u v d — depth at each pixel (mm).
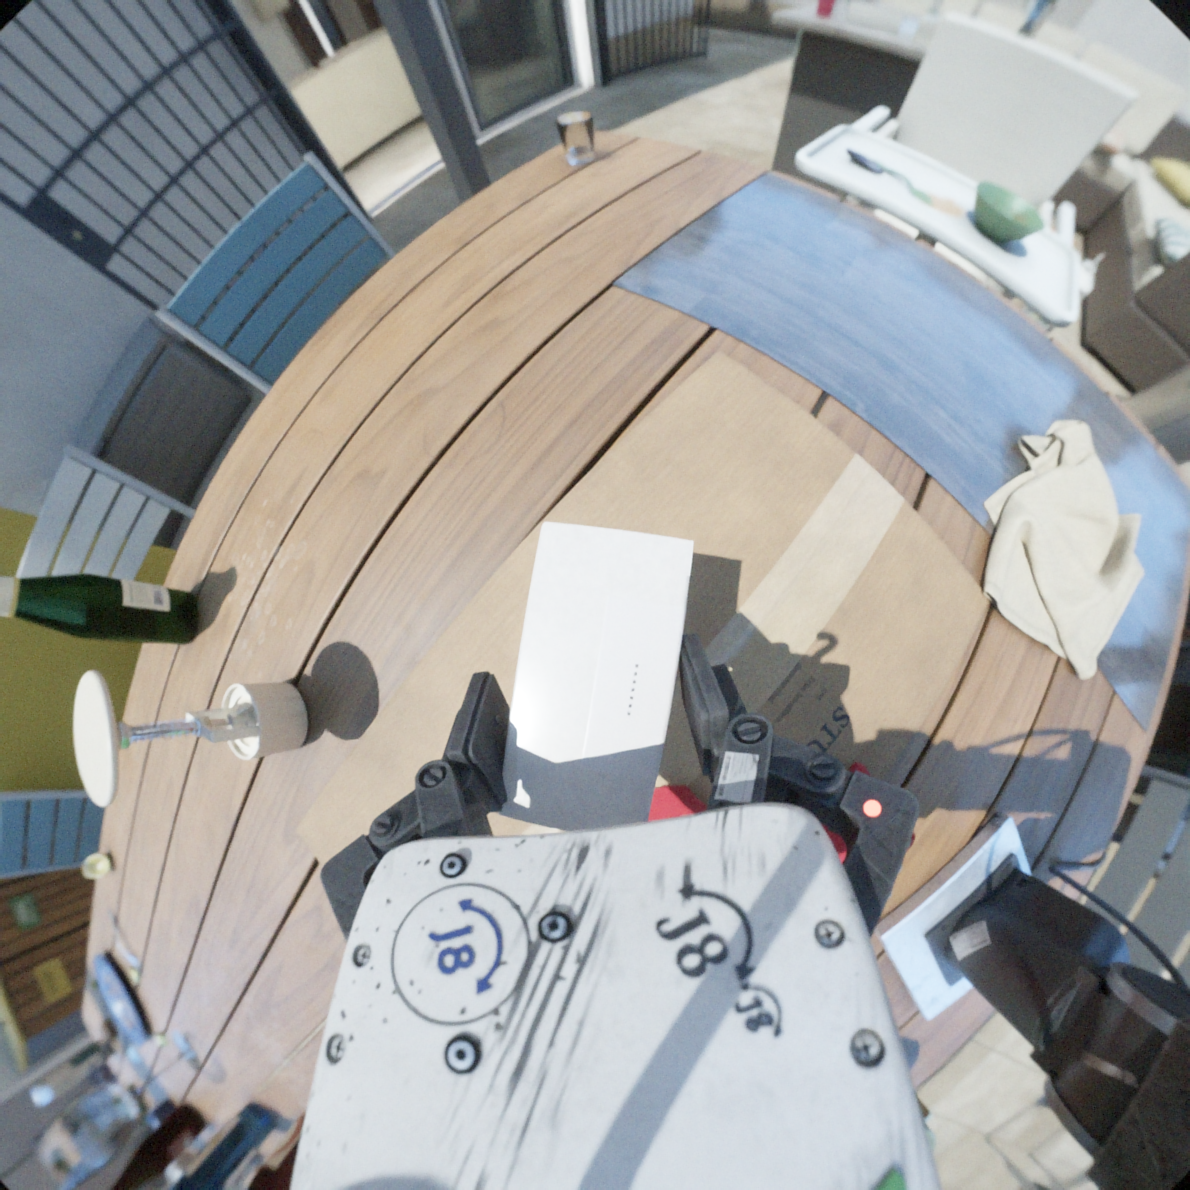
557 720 121
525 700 123
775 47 1475
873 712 197
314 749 247
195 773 266
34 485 786
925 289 226
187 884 255
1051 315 208
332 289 504
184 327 336
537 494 245
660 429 236
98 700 97
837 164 275
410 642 245
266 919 236
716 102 1327
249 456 299
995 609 193
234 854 249
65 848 412
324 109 1198
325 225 410
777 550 217
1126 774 146
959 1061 567
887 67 468
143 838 275
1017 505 181
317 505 272
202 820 259
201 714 182
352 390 285
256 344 456
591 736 119
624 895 55
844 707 201
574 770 119
